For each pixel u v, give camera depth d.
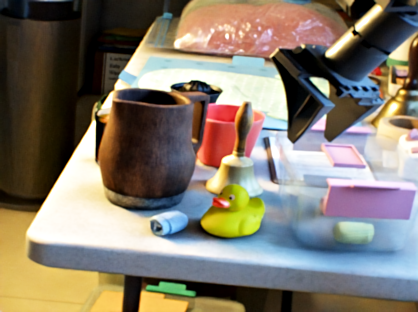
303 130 1.038
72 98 2.769
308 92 1.031
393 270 1.119
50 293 2.331
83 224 1.172
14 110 2.717
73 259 1.120
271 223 1.227
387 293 1.117
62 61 2.673
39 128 2.734
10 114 2.726
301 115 1.041
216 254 1.120
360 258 1.144
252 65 2.072
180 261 1.113
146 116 1.172
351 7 1.026
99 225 1.173
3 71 2.689
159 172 1.198
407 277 1.107
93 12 4.119
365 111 1.083
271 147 1.527
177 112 1.181
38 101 2.694
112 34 4.184
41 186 2.827
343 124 1.100
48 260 1.123
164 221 1.149
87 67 4.168
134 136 1.183
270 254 1.133
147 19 4.363
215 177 1.328
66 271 2.455
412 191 1.088
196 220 1.215
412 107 1.673
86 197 1.259
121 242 1.130
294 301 2.402
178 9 4.334
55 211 1.204
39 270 2.447
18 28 2.601
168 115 1.176
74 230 1.152
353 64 1.019
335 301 2.421
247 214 1.161
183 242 1.145
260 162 1.460
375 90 1.062
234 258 1.114
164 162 1.196
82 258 1.119
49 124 2.742
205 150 1.410
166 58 2.070
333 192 1.082
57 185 1.294
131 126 1.181
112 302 1.862
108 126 1.212
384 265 1.130
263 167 1.439
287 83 1.037
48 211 1.202
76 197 1.256
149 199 1.220
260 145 1.543
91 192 1.278
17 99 2.696
